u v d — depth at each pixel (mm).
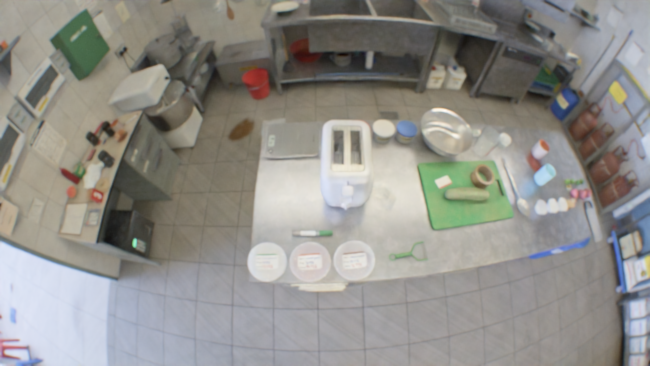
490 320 1346
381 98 2333
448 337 1331
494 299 1416
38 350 969
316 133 1003
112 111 1544
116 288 1492
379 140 974
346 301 1501
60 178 1024
